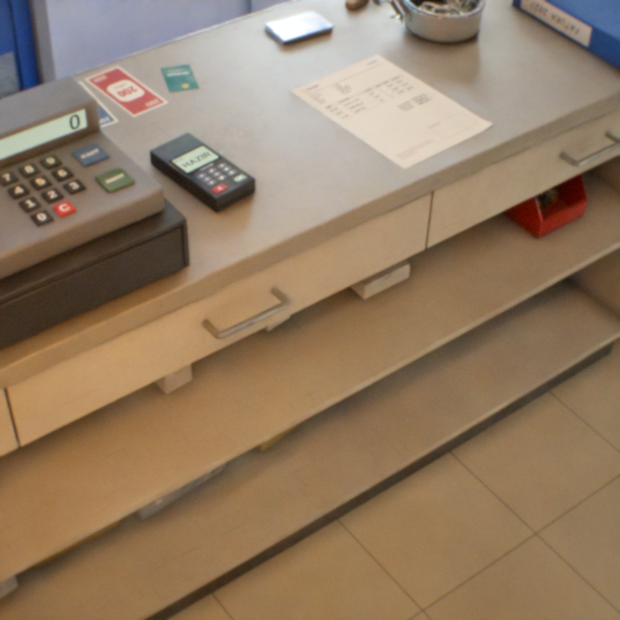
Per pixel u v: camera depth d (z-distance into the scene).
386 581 2.378
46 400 1.613
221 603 2.327
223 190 1.739
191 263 1.659
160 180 1.804
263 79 2.033
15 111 1.602
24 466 1.992
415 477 2.586
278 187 1.799
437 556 2.428
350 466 2.454
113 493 1.957
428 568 2.405
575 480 2.589
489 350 2.725
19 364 1.508
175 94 1.989
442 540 2.459
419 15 2.119
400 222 1.896
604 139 2.152
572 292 2.887
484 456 2.636
